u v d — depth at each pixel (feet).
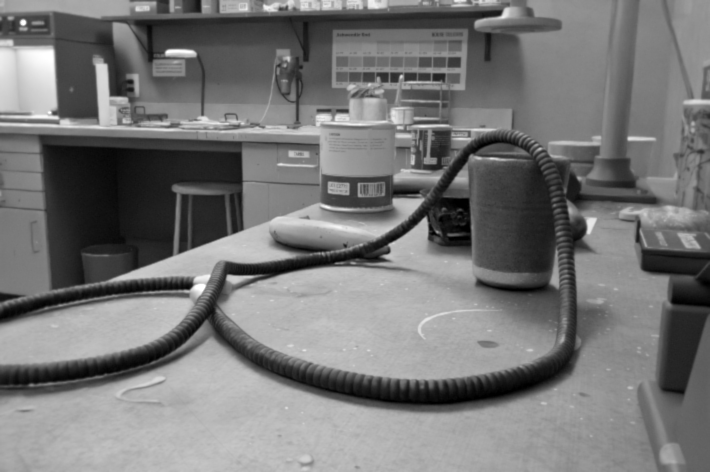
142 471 0.983
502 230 1.884
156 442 1.066
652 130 9.494
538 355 1.451
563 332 1.465
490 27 4.013
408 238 2.650
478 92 10.128
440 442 1.077
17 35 10.512
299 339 1.528
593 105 9.673
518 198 1.847
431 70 10.278
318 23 10.695
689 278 1.124
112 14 11.788
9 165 10.603
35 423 1.122
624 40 3.867
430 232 2.604
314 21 10.685
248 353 1.379
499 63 9.966
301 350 1.461
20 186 10.608
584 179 4.367
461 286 1.979
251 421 1.139
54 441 1.065
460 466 1.008
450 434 1.104
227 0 10.364
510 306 1.793
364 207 3.215
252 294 1.871
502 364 1.399
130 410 1.173
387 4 9.642
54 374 1.253
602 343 1.528
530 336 1.567
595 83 9.616
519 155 2.071
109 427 1.112
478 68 10.069
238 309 1.737
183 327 1.448
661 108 9.412
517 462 1.021
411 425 1.132
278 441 1.074
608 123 3.978
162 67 11.660
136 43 11.741
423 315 1.709
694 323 1.114
